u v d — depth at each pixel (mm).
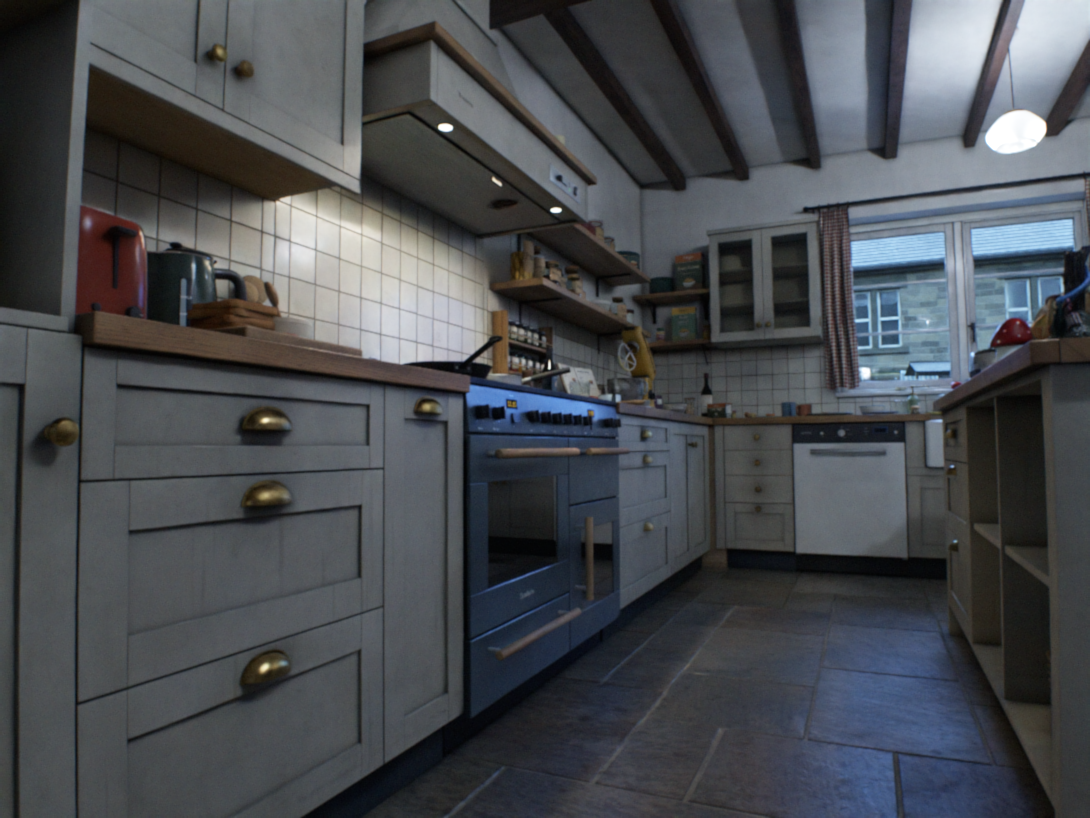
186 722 964
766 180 4789
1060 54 3353
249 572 1078
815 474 3995
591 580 2184
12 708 760
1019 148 3219
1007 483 1611
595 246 3589
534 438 1973
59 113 865
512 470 1845
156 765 919
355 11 1762
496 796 1459
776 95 3823
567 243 3533
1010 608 1595
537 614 1956
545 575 2012
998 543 1684
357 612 1293
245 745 1056
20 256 884
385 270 2352
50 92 877
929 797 1417
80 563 832
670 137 4361
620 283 4407
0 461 761
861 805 1394
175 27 1291
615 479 2593
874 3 2994
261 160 1629
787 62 3485
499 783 1517
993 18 3078
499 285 3002
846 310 4454
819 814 1365
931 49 3344
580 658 2434
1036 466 1588
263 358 1082
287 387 1153
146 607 917
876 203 4487
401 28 1922
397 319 2406
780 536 4077
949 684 2097
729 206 4888
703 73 3489
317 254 2057
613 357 4466
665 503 3279
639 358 3887
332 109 1689
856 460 3907
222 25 1381
